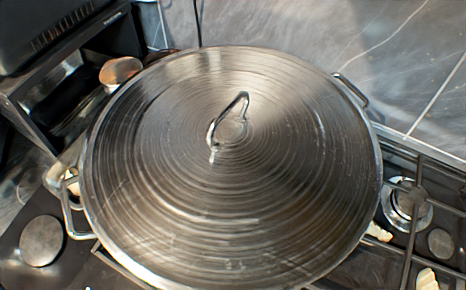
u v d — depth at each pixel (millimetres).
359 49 435
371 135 340
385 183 426
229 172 305
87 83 629
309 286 334
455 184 460
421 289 341
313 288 332
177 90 383
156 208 282
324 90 389
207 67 416
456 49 342
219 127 341
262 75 402
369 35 406
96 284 365
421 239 401
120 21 561
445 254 373
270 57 435
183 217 276
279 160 314
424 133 488
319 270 245
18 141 547
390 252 392
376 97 490
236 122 346
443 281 356
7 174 495
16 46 341
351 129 346
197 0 511
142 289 365
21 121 427
